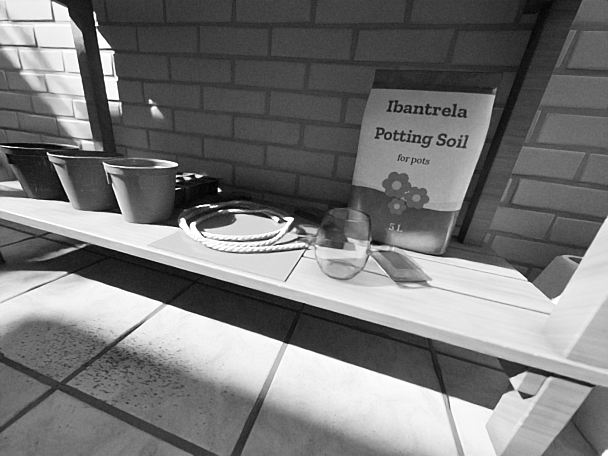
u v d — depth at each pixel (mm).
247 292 629
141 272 660
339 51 593
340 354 480
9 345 420
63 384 368
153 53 730
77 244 760
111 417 337
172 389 382
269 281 350
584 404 395
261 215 615
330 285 357
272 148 717
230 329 509
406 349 510
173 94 751
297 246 449
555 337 287
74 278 606
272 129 699
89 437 314
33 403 344
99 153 578
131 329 477
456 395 425
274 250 430
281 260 407
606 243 251
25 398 346
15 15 820
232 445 323
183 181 674
